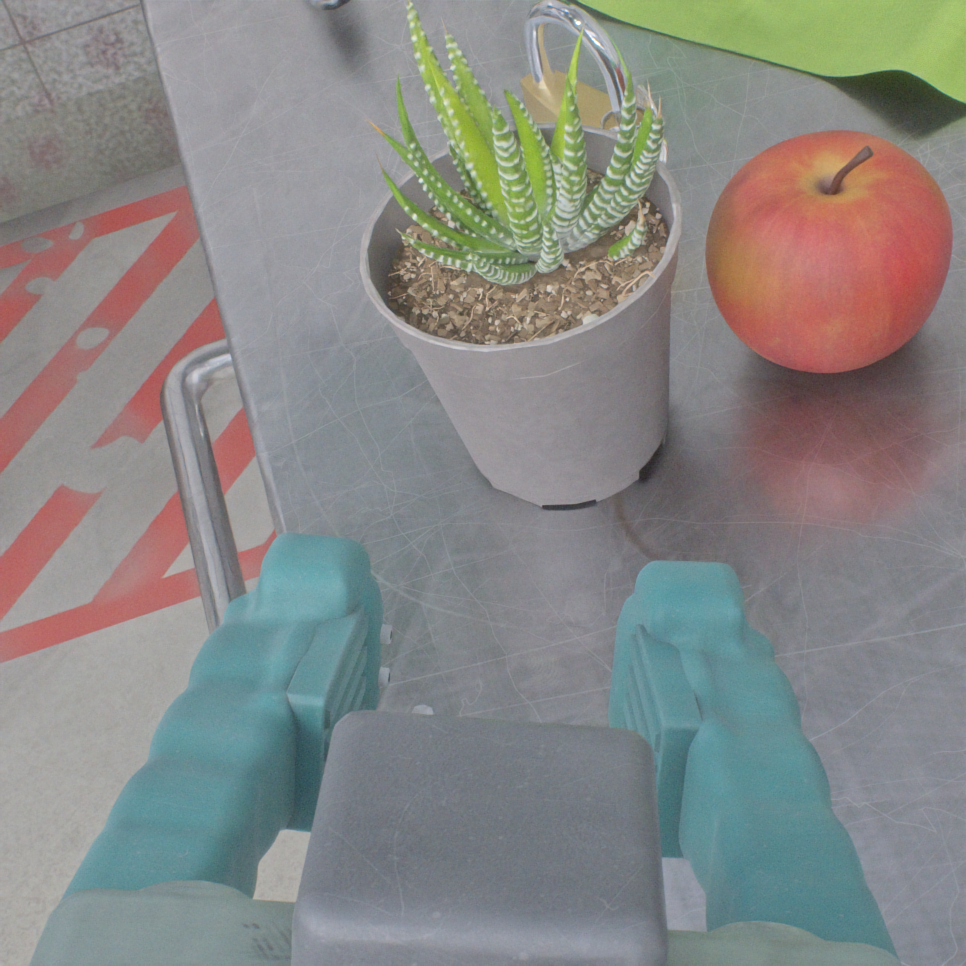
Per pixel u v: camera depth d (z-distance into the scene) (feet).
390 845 0.568
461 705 1.698
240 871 0.795
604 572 1.759
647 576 0.962
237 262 2.124
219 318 6.359
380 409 1.942
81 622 5.654
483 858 0.564
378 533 1.841
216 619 2.210
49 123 6.663
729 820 0.811
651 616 0.943
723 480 1.800
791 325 1.737
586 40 1.876
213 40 2.393
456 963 0.542
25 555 5.864
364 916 0.540
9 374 6.393
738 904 0.765
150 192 6.846
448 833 0.575
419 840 0.571
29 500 6.012
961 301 1.881
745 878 0.774
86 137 6.741
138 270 6.589
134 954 0.625
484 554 1.800
